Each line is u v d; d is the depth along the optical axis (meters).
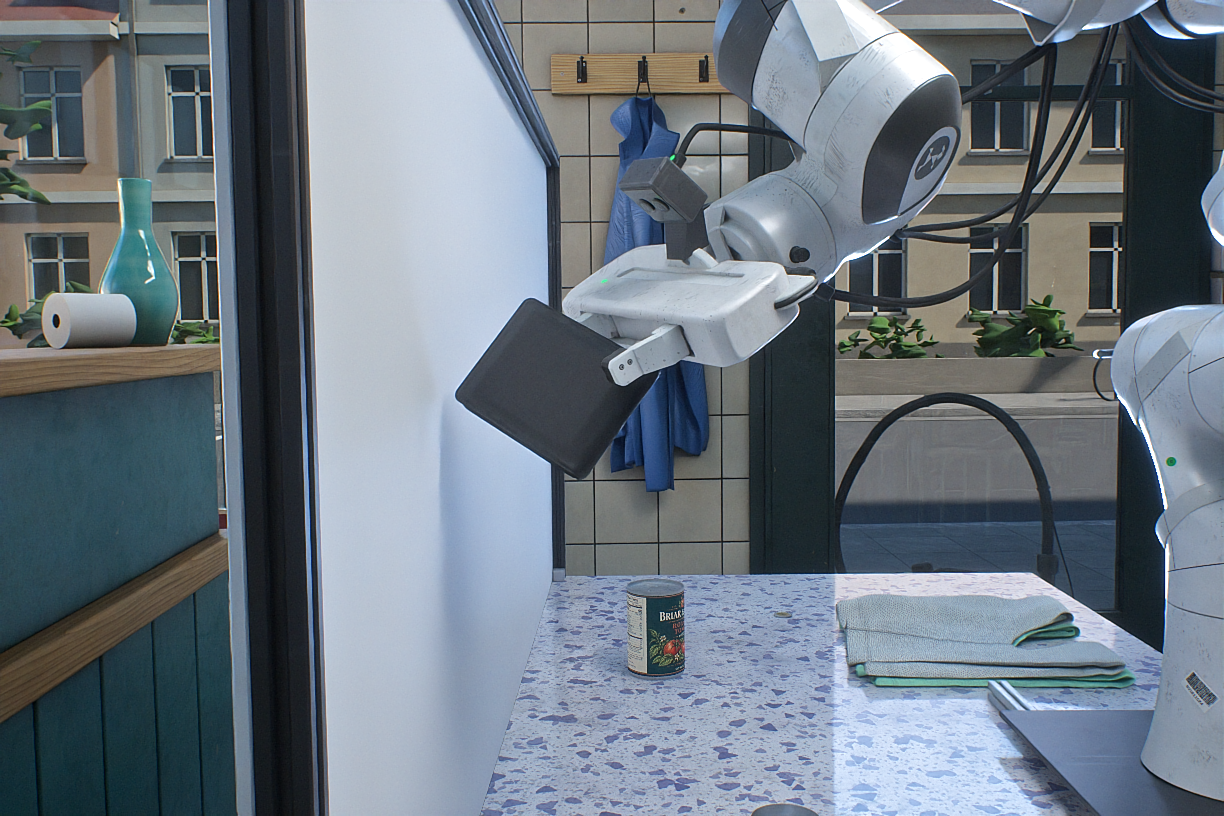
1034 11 0.795
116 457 0.869
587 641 1.397
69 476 0.790
